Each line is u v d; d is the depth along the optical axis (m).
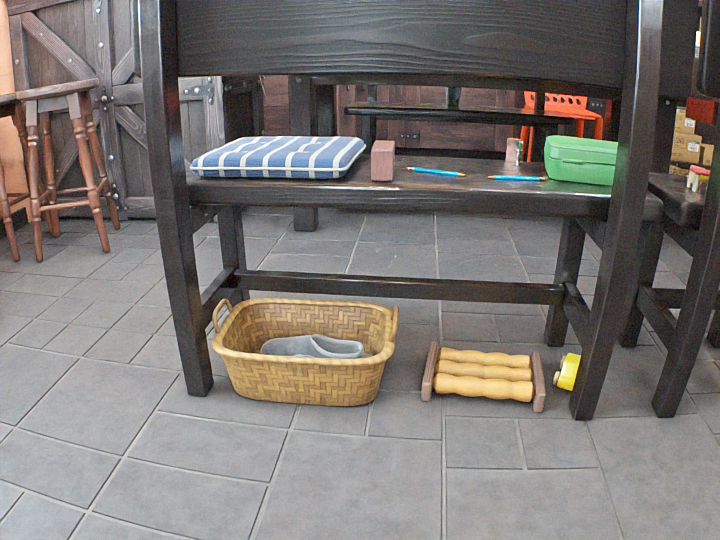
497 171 1.009
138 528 0.711
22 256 1.812
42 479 0.775
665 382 0.917
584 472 0.820
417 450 0.906
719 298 1.065
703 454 0.811
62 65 1.933
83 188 1.951
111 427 0.936
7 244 1.950
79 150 1.678
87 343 1.231
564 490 0.786
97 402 1.008
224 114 1.958
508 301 1.145
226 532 0.720
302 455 0.895
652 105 0.699
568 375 1.039
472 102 3.133
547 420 0.970
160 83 0.788
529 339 1.259
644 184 0.752
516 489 0.800
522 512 0.750
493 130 3.186
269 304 1.197
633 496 0.747
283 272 1.211
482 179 0.941
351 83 1.785
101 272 1.662
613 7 0.700
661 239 1.066
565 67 0.755
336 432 0.956
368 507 0.780
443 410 1.017
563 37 0.735
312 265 1.711
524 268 1.687
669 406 0.914
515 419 0.980
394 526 0.741
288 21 0.784
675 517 0.685
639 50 0.669
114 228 2.077
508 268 1.679
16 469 0.785
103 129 2.031
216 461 0.871
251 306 1.189
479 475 0.838
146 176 2.130
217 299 1.121
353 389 1.000
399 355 1.206
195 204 0.969
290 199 0.936
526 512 0.749
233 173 0.946
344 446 0.919
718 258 0.777
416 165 1.050
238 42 0.807
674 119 1.638
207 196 0.955
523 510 0.754
